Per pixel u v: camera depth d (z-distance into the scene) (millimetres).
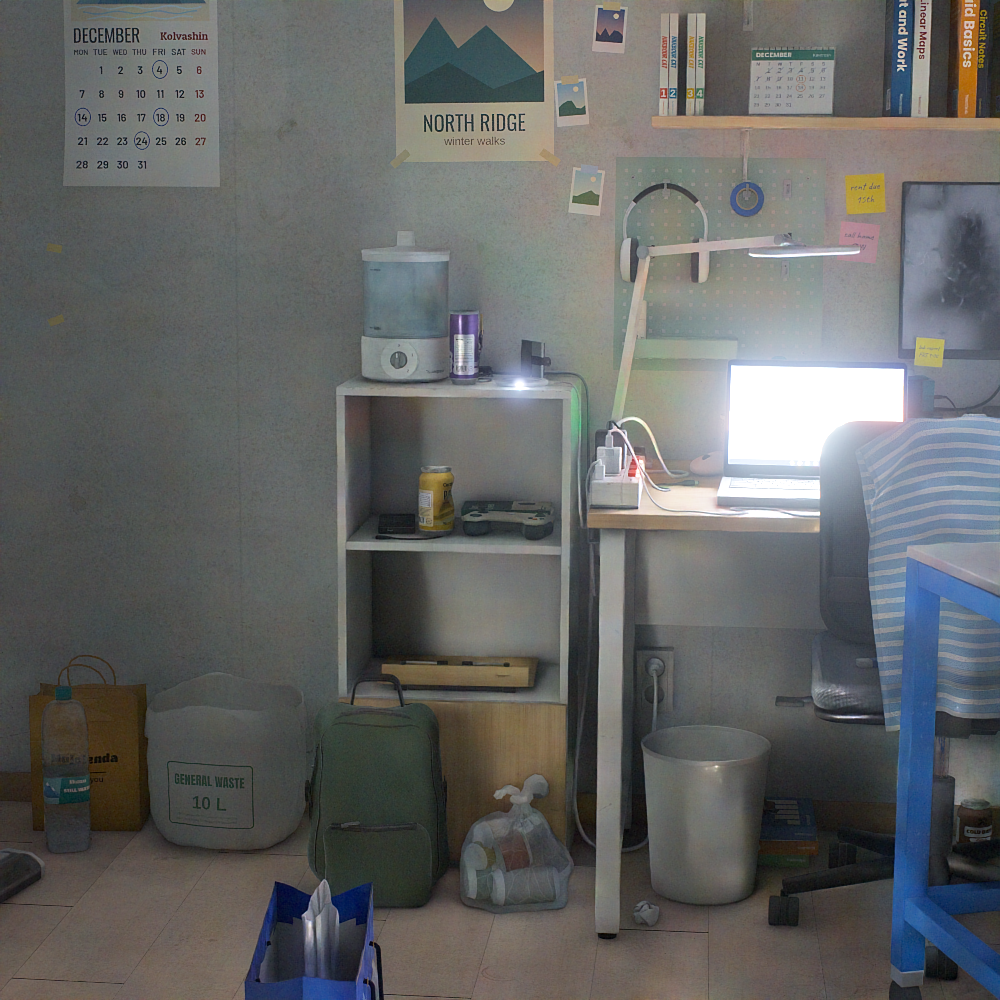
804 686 3894
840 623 3179
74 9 3821
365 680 3449
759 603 3800
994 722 3194
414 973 3215
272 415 3911
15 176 3885
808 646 3880
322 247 3849
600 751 3308
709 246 3533
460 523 3817
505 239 3813
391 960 3268
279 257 3860
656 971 3229
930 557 2851
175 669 4012
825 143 3727
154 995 3120
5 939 3343
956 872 3424
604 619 3272
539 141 3775
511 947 3326
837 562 3156
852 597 3152
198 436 3932
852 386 3494
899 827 2982
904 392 3480
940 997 3129
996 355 3606
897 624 3066
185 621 3994
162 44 3814
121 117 3845
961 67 3492
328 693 3989
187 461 3942
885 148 3718
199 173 3848
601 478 3278
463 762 3649
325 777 3473
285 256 3859
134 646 4013
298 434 3912
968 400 3776
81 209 3883
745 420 3510
